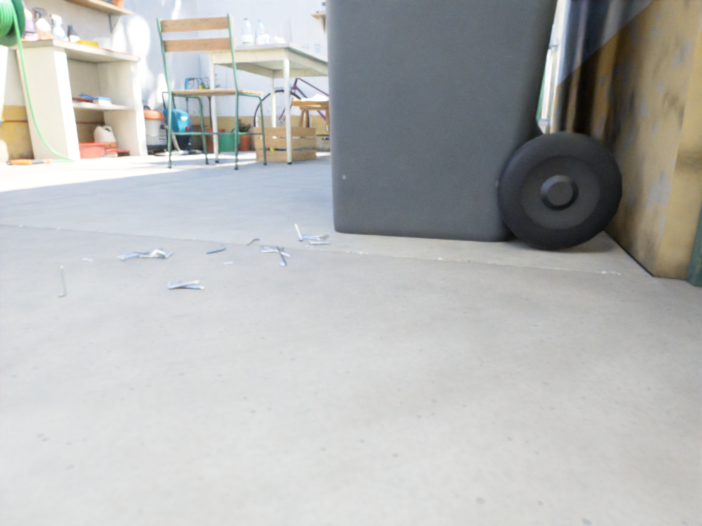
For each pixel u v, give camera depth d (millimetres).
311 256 763
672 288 609
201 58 5635
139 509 245
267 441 302
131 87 4112
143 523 237
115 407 338
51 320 496
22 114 3589
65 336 456
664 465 279
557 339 455
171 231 955
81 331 468
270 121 5580
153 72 4914
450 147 831
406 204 884
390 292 590
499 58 766
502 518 241
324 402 347
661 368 398
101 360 409
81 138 4129
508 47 758
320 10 5076
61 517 239
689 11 607
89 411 333
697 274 610
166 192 1599
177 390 362
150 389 363
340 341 450
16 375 381
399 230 905
